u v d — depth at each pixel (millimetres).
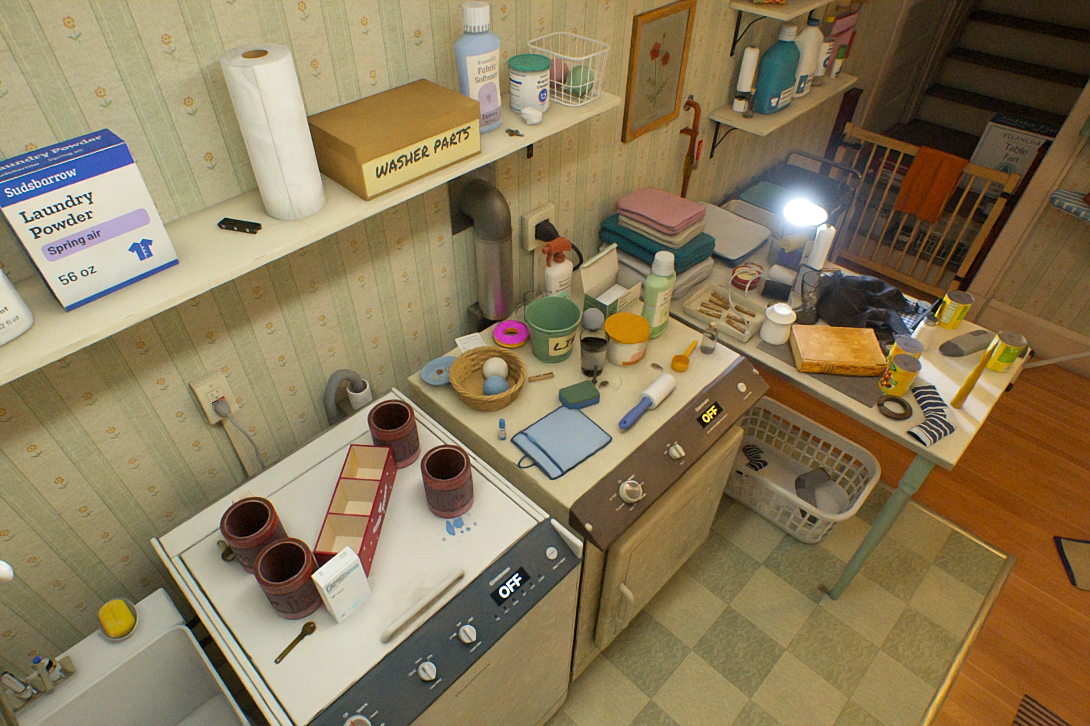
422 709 1236
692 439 1684
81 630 1557
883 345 1986
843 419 2971
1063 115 3938
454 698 1328
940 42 3975
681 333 1934
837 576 2412
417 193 1323
